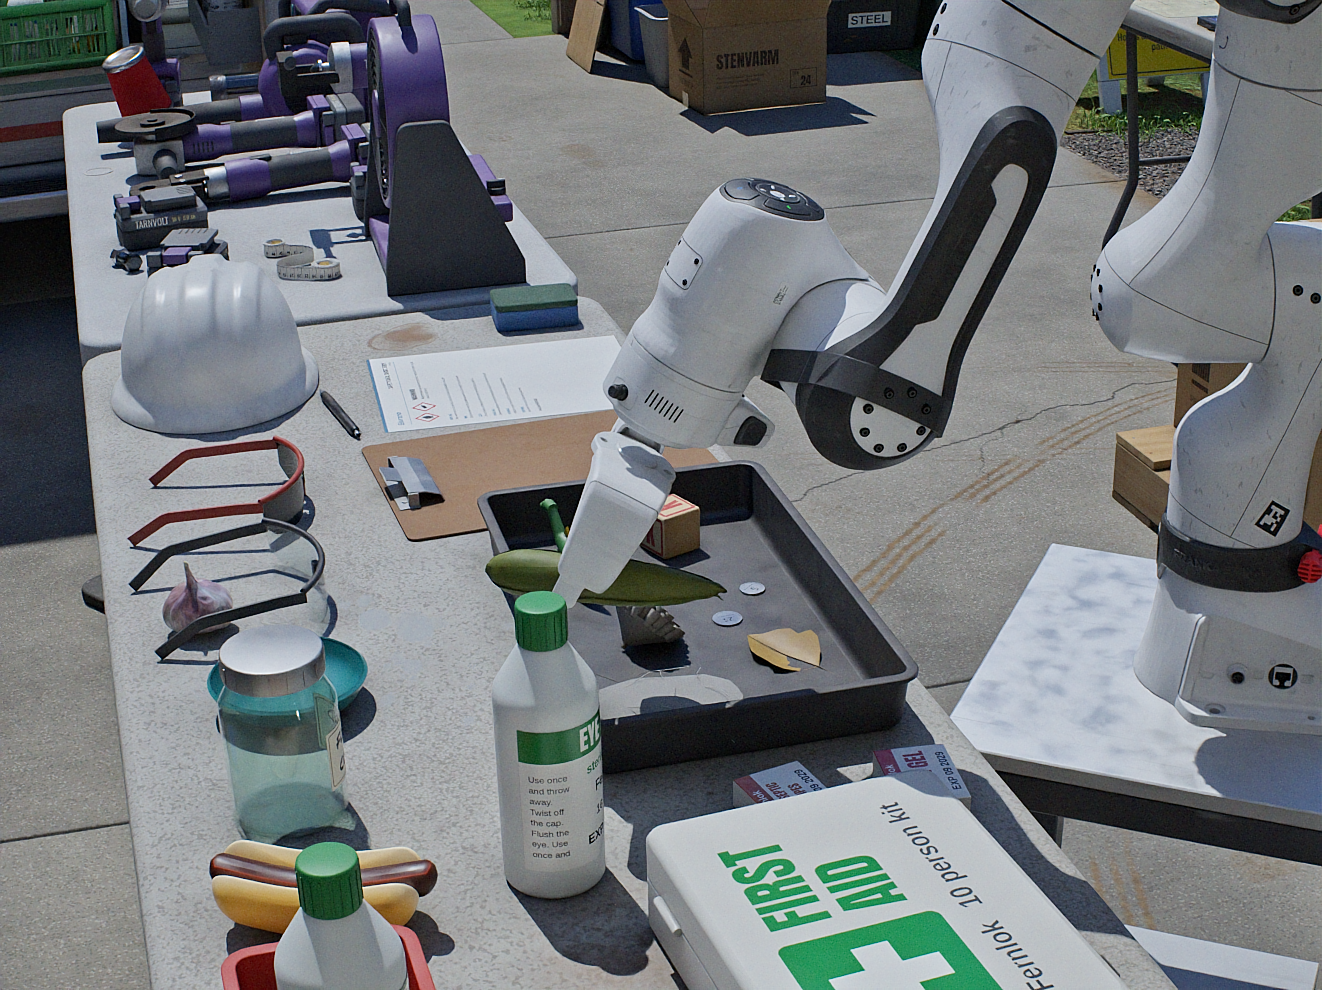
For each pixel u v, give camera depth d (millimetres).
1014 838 1371
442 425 2062
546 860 1301
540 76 6831
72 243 2699
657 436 1380
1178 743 1569
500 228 2436
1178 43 3912
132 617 1690
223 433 2056
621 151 5896
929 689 3033
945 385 1313
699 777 1452
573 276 2497
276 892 1259
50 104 4538
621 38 7032
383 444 2013
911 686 1564
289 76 2638
